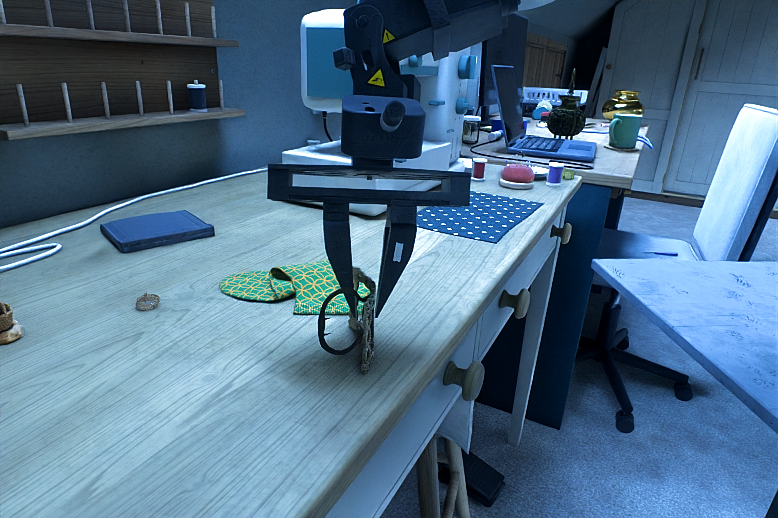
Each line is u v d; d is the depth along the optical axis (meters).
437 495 0.801
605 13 3.886
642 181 3.985
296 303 0.469
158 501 0.259
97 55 0.706
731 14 3.445
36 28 0.583
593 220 1.200
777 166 1.120
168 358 0.381
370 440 0.314
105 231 0.623
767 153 1.133
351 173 0.376
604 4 3.543
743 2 3.394
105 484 0.267
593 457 1.325
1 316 0.381
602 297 2.269
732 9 3.434
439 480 1.229
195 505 0.257
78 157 0.727
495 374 1.462
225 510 0.256
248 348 0.399
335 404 0.339
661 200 4.008
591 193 1.183
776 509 0.508
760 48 3.428
